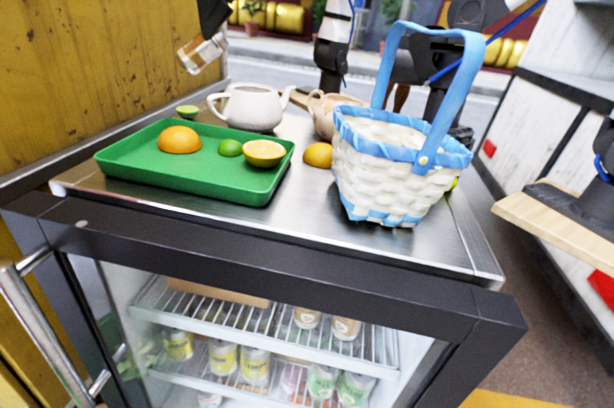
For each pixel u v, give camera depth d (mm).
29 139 491
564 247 417
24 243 378
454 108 293
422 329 335
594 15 1660
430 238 405
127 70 668
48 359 410
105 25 588
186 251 334
